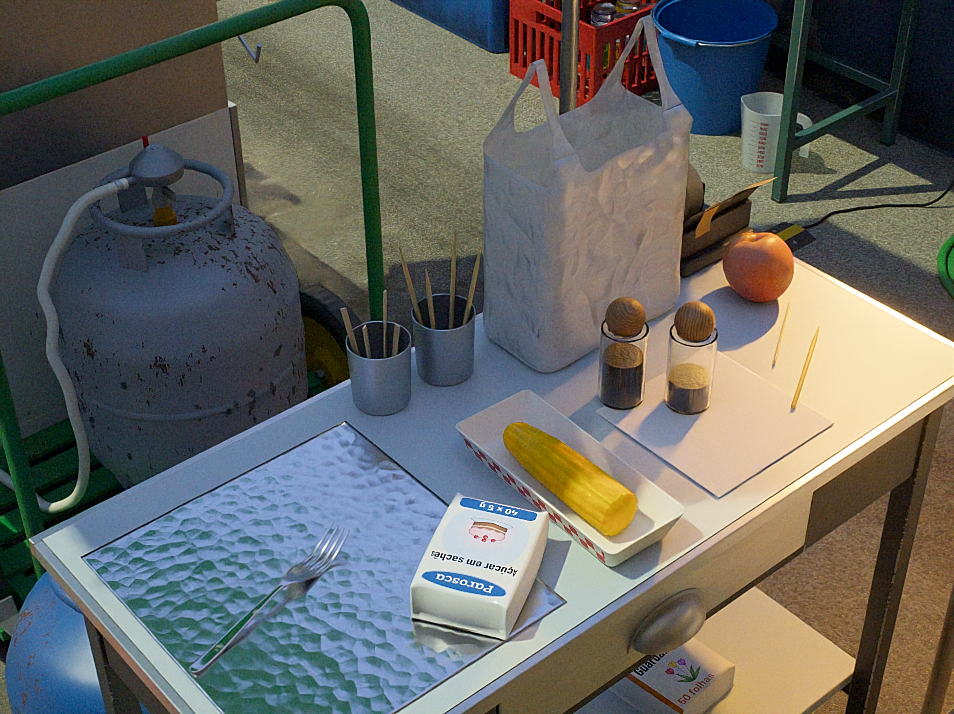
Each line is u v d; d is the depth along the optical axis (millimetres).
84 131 2286
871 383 1588
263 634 1318
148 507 1450
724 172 3403
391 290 3051
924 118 3457
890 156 3451
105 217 2101
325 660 1294
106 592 1362
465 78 3782
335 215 3279
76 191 2326
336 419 1552
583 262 1553
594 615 1333
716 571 1488
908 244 3162
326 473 1484
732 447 1507
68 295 2151
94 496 2360
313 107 3670
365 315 2983
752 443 1511
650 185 1570
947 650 1965
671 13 3565
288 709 1253
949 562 2427
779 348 1638
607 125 1643
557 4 3793
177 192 2452
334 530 1396
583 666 1402
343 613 1337
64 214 2331
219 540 1412
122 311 2098
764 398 1568
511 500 1452
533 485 1465
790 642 1967
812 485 1477
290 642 1311
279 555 1395
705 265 1756
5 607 2143
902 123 3511
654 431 1528
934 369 1606
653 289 1654
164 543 1409
